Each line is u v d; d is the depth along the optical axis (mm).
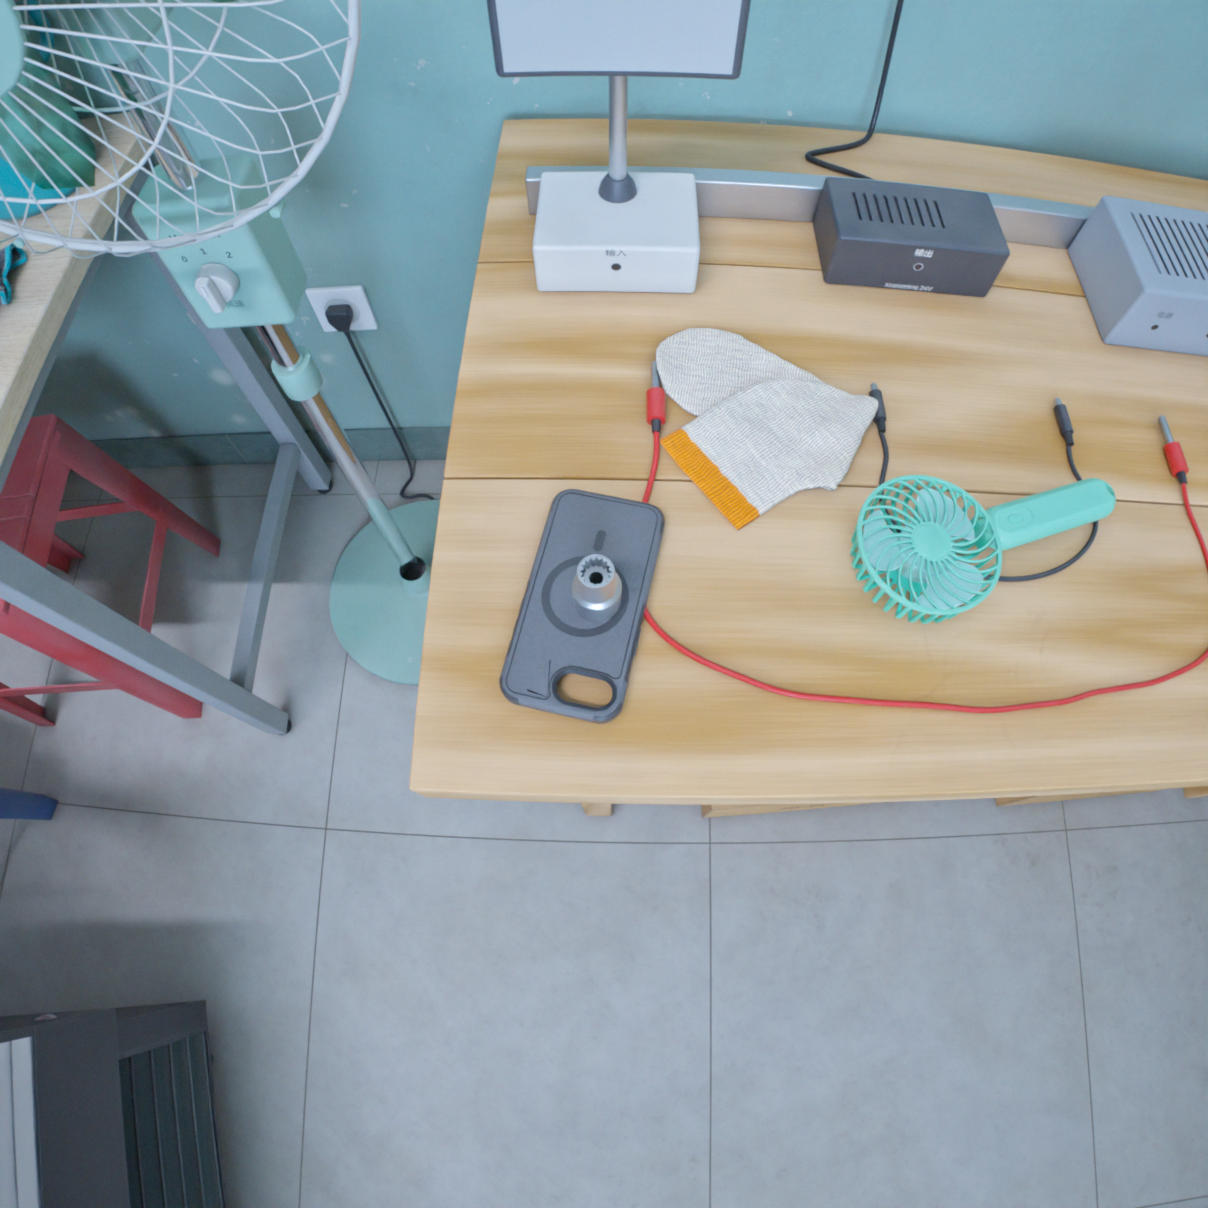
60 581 613
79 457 896
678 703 453
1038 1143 911
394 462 1332
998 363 557
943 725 447
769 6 581
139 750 1129
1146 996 984
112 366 1052
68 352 1012
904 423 532
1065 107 644
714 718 450
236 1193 884
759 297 577
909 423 532
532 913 1049
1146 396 549
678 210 547
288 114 679
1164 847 1070
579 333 561
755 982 1011
